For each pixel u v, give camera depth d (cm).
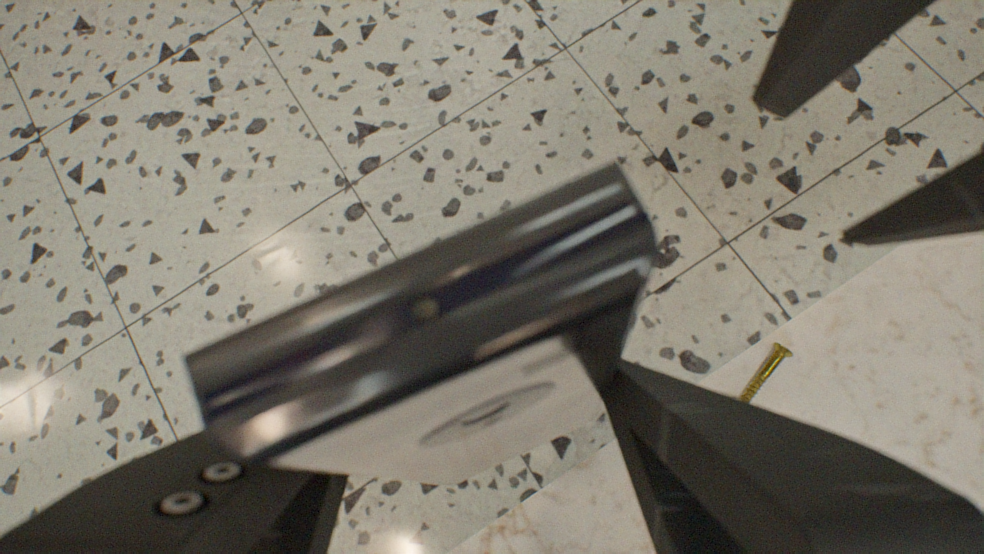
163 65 35.0
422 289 7.1
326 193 31.7
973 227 8.3
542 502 26.6
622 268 7.0
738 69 30.9
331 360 7.0
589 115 31.2
